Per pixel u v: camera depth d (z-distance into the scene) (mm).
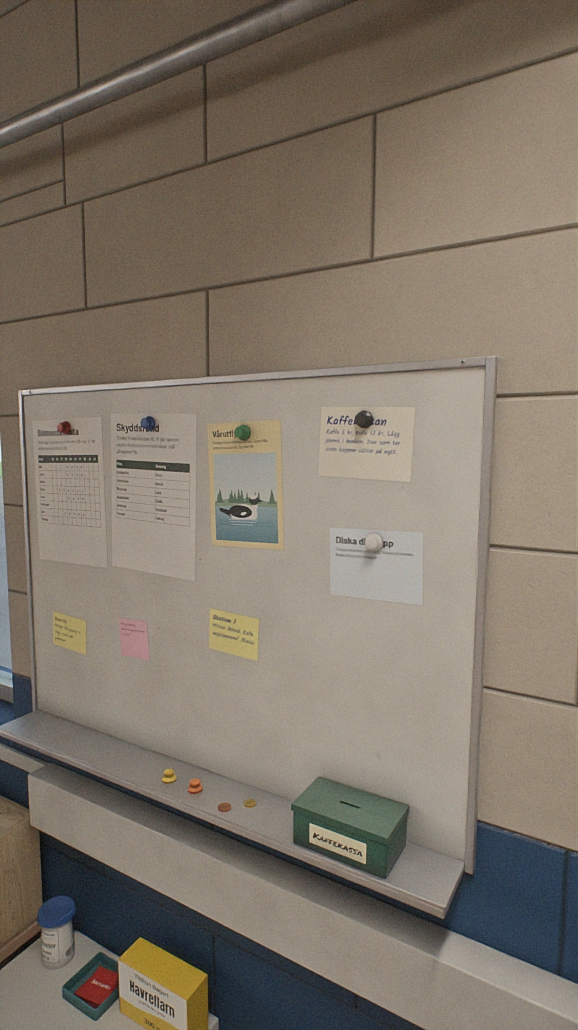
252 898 991
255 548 984
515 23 724
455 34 760
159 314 1057
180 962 1124
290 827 924
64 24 1107
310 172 881
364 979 892
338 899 935
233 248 963
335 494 898
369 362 862
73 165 1130
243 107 929
